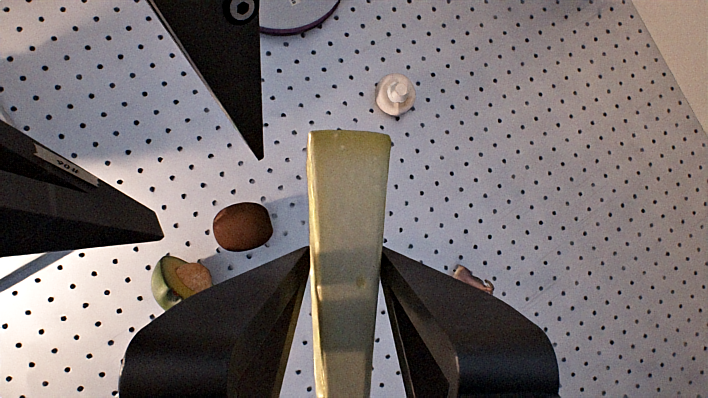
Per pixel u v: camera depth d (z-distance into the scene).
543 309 0.506
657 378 0.532
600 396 0.515
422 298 0.090
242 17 0.056
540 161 0.516
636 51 0.553
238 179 0.445
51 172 0.071
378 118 0.479
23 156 0.068
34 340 0.400
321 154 0.133
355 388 0.118
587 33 0.539
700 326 0.549
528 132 0.515
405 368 0.107
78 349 0.407
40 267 0.404
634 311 0.531
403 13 0.492
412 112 0.487
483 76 0.507
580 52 0.536
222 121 0.445
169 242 0.428
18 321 0.398
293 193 0.455
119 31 0.430
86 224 0.068
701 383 0.545
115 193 0.084
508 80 0.514
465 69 0.503
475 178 0.503
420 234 0.481
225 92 0.067
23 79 0.415
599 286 0.524
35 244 0.063
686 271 0.549
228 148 0.445
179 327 0.073
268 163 0.452
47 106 0.413
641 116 0.549
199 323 0.075
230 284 0.097
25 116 0.409
